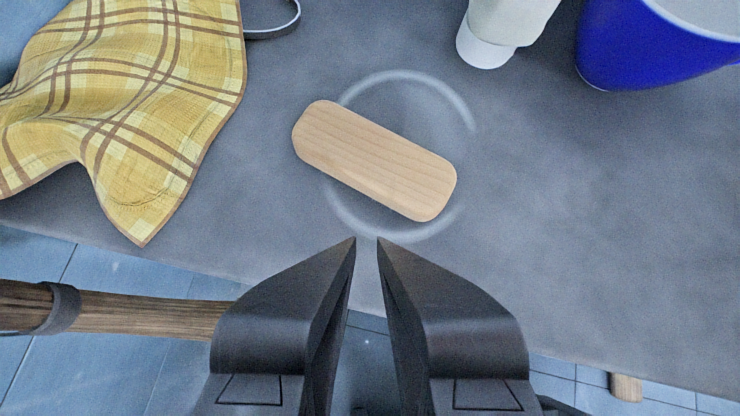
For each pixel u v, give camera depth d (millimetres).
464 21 236
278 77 245
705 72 191
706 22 218
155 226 210
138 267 478
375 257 209
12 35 262
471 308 76
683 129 239
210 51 245
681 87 249
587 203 222
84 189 218
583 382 886
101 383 455
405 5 266
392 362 890
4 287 248
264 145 229
